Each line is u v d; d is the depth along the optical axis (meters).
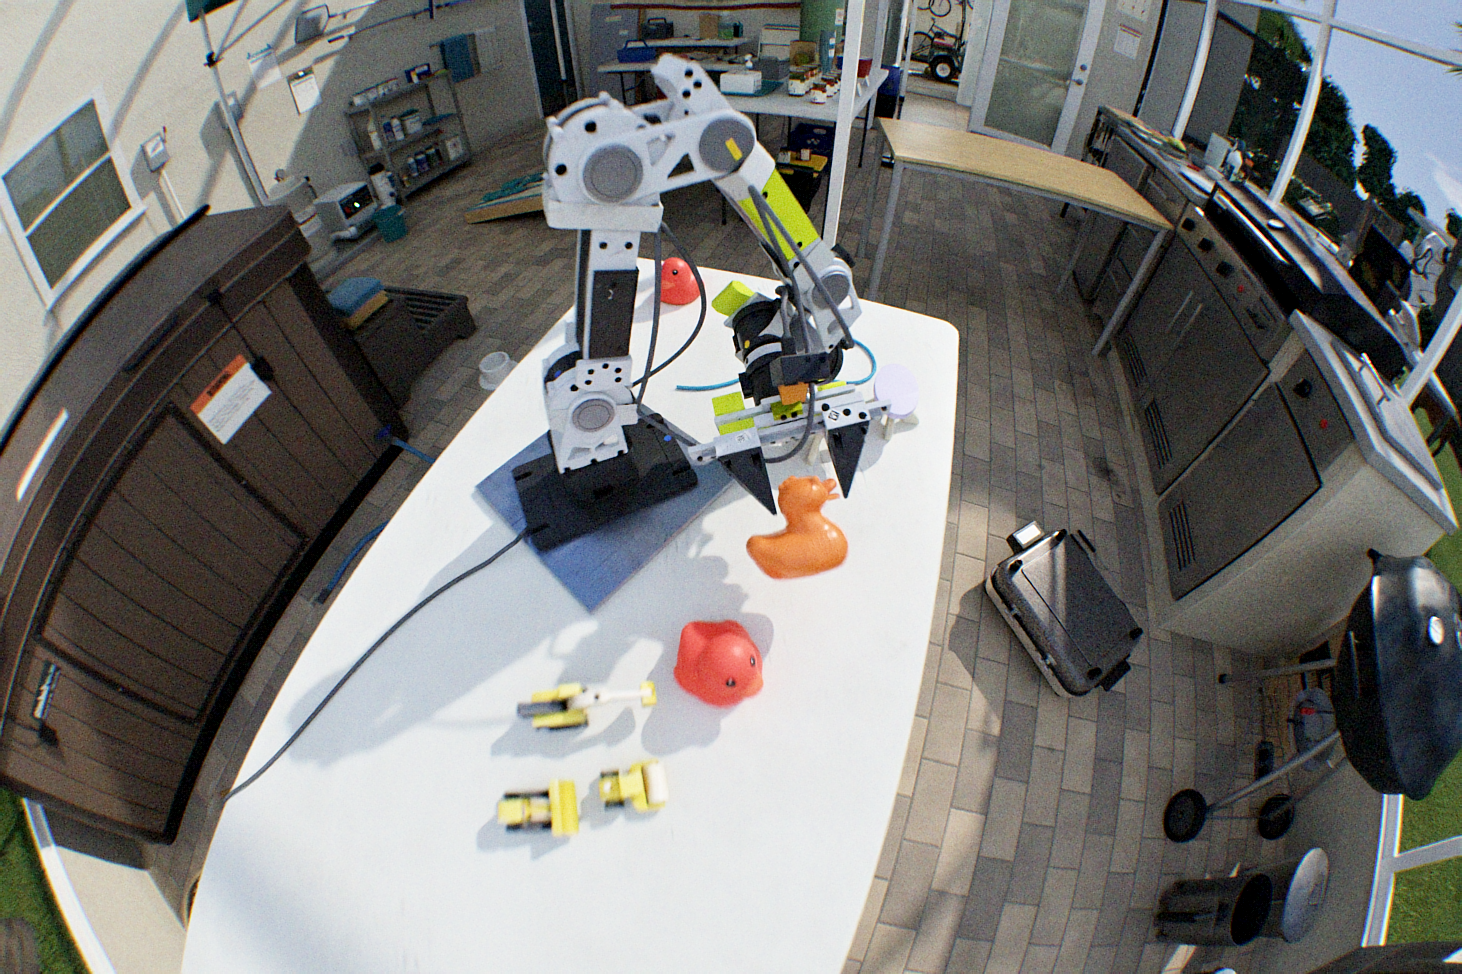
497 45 3.441
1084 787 0.938
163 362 0.690
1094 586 1.119
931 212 2.773
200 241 0.908
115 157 0.995
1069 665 1.005
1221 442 1.012
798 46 2.545
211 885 0.258
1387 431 0.446
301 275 1.031
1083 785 0.942
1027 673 1.134
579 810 0.386
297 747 0.391
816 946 0.313
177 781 0.759
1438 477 0.370
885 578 0.526
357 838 0.345
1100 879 0.787
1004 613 1.185
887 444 0.640
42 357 0.952
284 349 1.048
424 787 0.387
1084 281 2.176
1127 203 1.419
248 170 1.551
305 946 0.256
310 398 1.178
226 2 0.846
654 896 0.342
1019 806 0.935
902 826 0.937
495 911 0.323
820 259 0.422
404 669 0.458
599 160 0.282
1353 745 0.368
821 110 1.764
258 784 0.356
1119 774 0.941
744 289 0.500
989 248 2.508
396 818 0.364
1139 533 1.373
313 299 1.094
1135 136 1.694
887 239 1.732
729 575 0.531
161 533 0.773
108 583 0.609
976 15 4.271
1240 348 0.978
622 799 0.387
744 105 1.846
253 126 1.904
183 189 1.626
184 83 1.209
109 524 0.611
